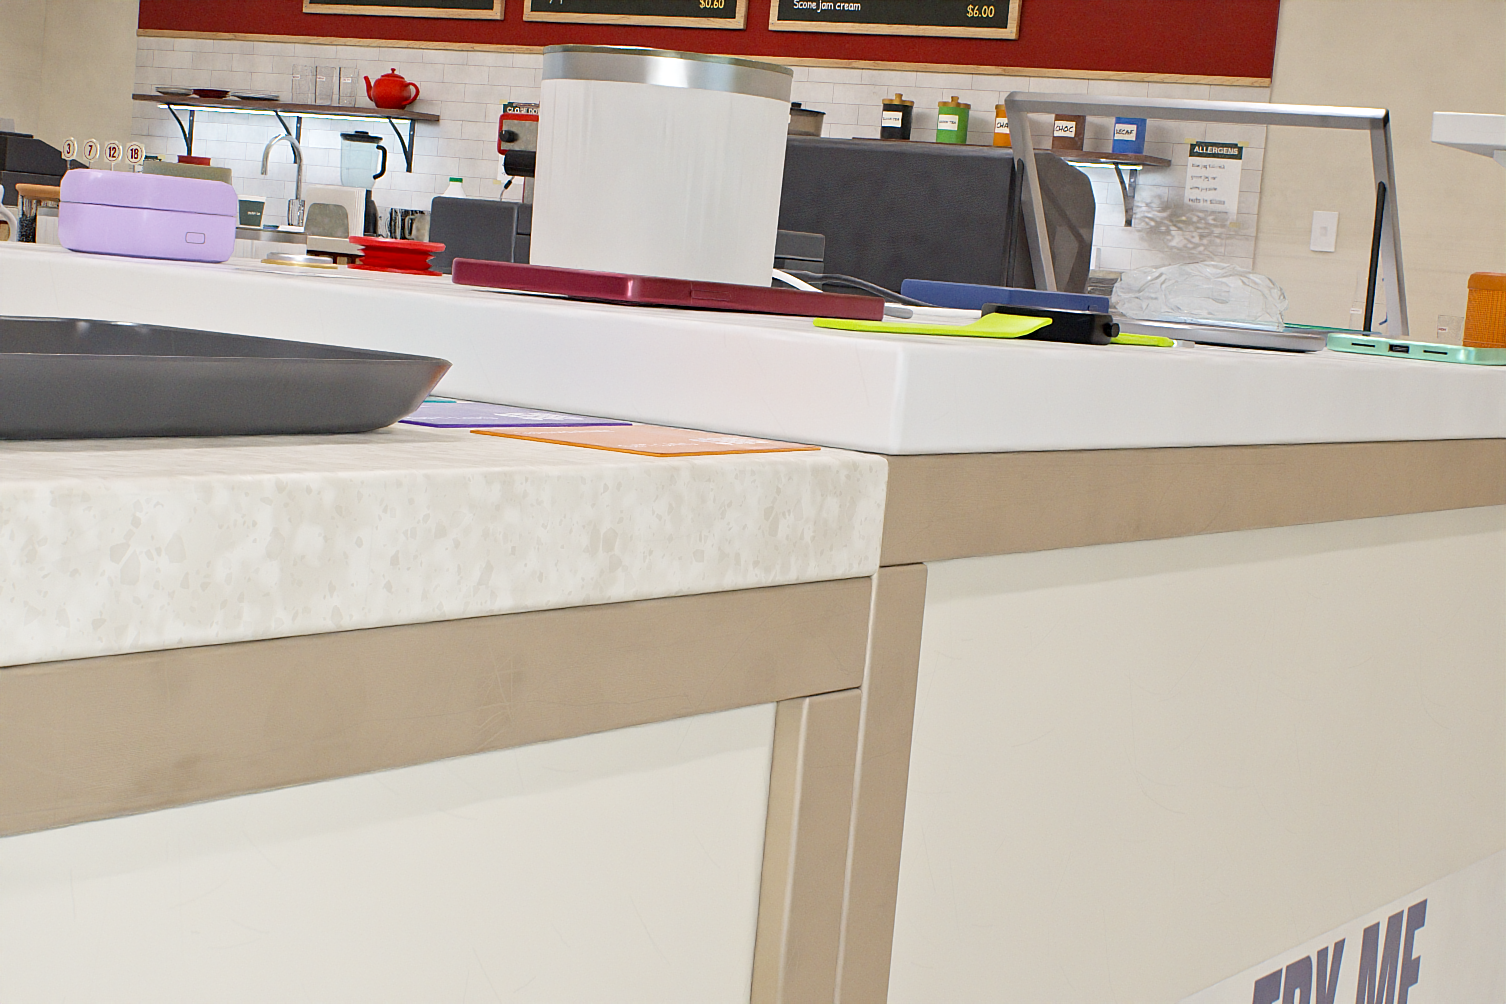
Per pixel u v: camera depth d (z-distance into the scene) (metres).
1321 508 1.011
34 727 0.474
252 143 10.179
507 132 8.889
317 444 0.595
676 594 0.642
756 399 0.745
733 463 0.656
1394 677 1.140
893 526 0.731
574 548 0.602
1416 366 1.082
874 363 0.725
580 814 0.638
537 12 9.448
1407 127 7.899
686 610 0.648
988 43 8.575
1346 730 1.096
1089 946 0.902
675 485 0.634
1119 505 0.855
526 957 0.627
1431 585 1.167
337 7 9.912
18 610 0.465
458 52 9.666
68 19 10.670
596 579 0.611
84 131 10.642
